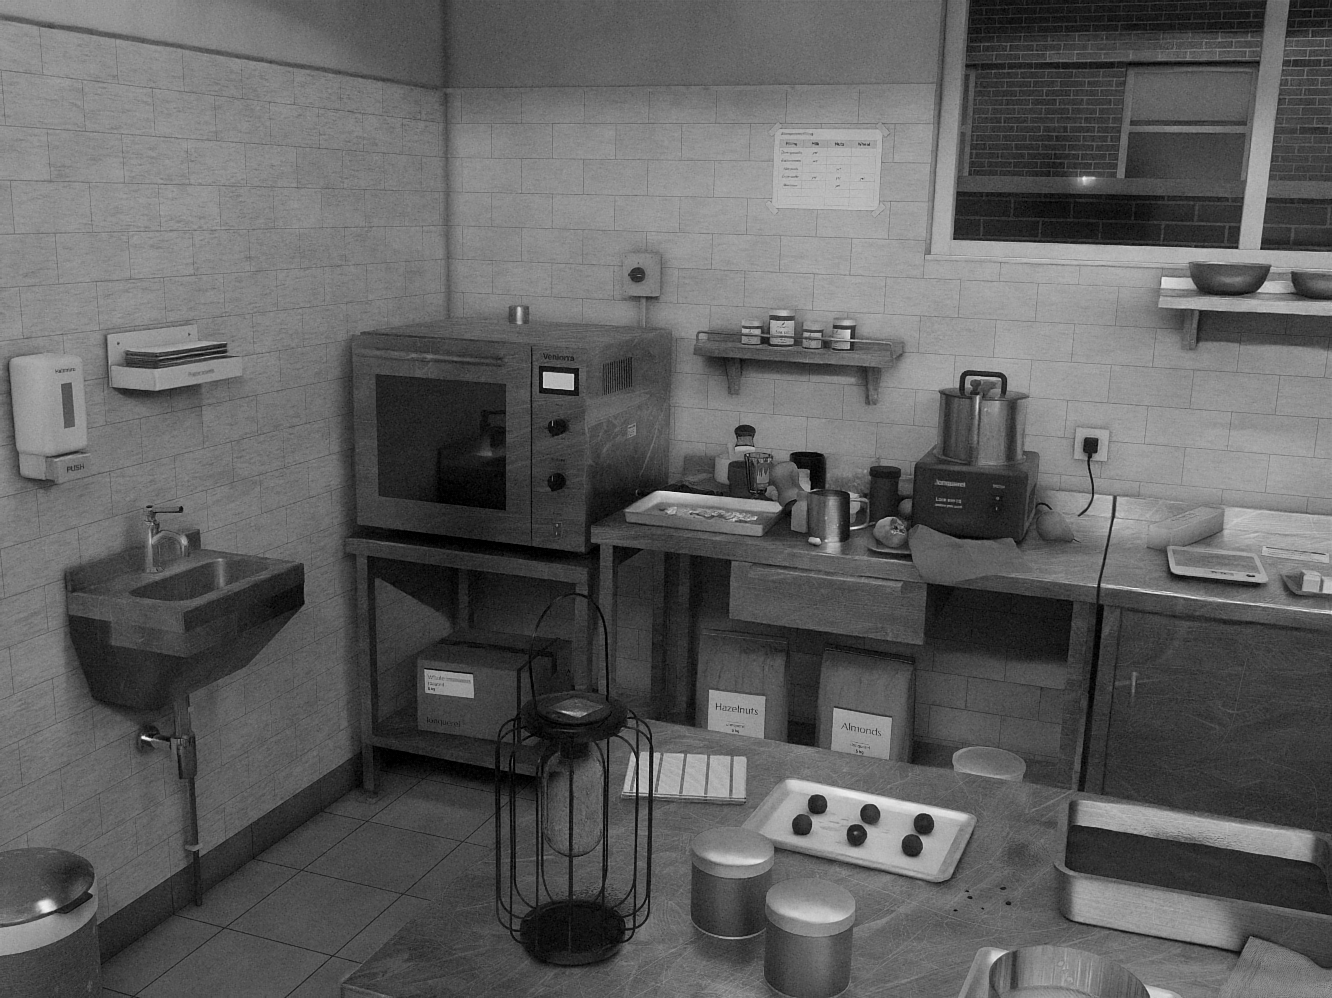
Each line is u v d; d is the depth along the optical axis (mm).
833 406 3709
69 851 2820
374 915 3174
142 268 2849
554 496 3361
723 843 1477
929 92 3446
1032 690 3668
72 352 2689
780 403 3763
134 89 2774
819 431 3738
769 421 3785
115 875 2958
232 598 2767
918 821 1691
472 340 3405
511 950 1419
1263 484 3347
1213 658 2842
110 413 2804
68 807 2805
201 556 3022
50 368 2513
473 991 1344
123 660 2730
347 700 3772
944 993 1359
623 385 3493
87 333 2722
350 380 3626
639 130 3750
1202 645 2844
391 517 3552
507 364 3333
